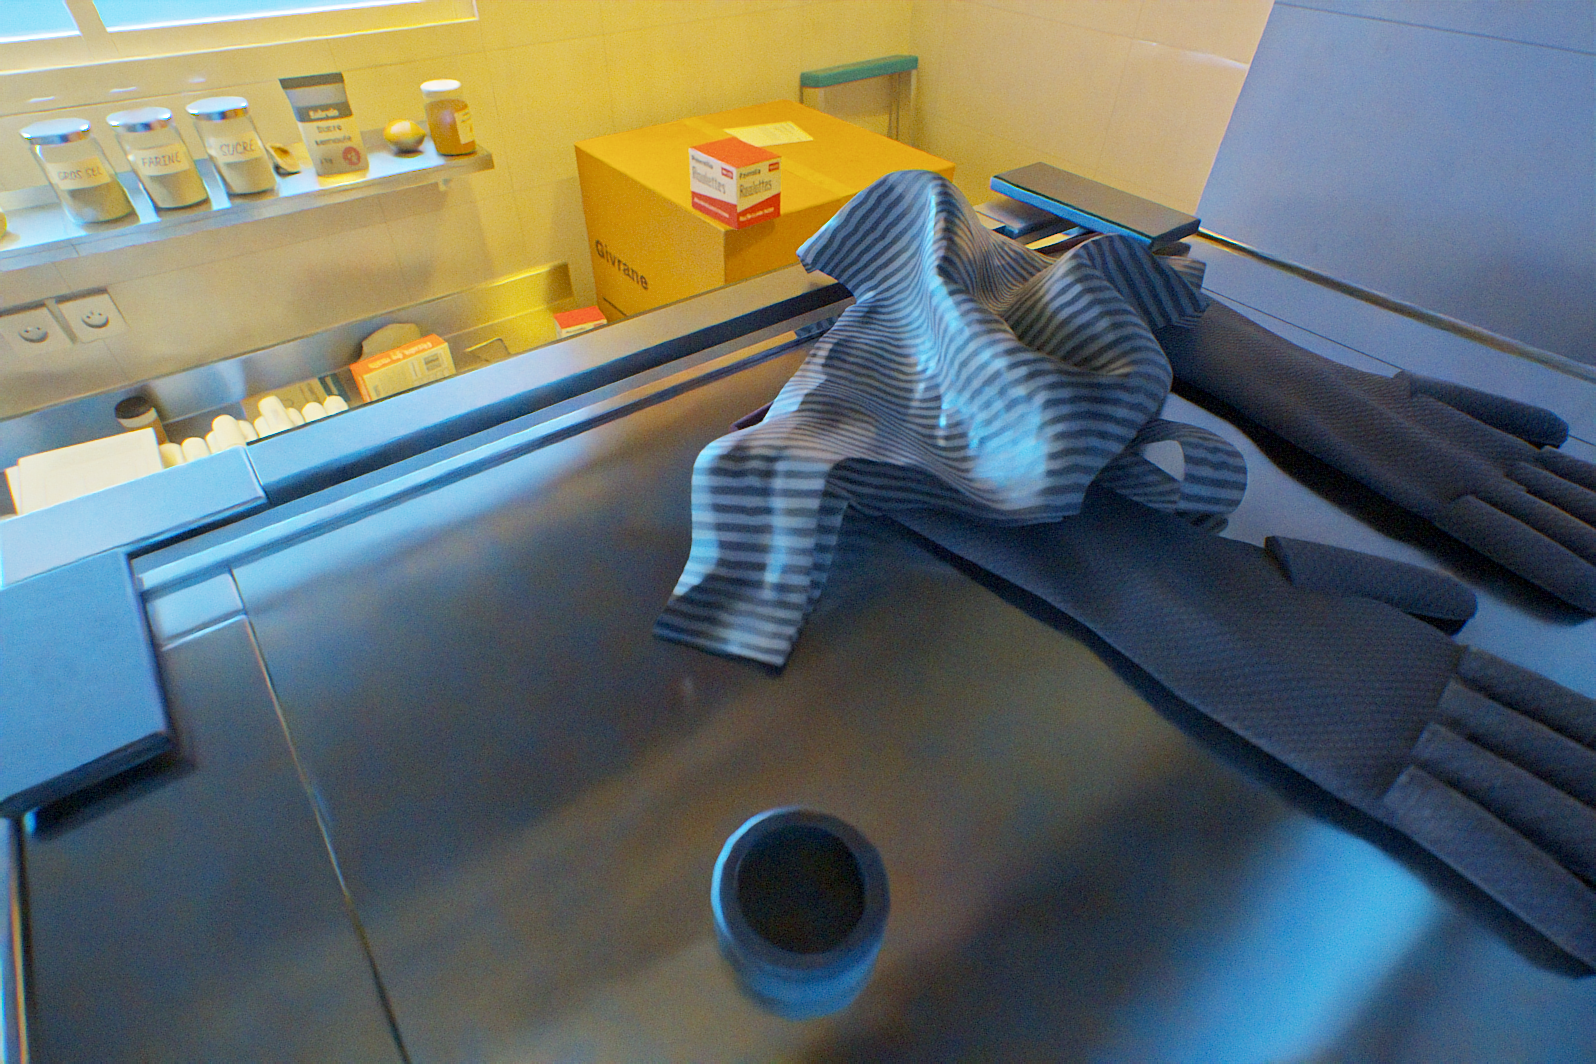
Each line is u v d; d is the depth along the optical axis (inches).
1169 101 73.99
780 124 79.13
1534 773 10.50
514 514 14.55
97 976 8.87
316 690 11.68
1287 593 12.56
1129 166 79.49
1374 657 11.63
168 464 61.82
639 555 13.82
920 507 14.34
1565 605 13.21
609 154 72.42
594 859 9.91
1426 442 15.32
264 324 69.72
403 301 75.92
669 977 8.93
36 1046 8.38
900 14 91.74
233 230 64.55
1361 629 12.05
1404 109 24.31
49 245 52.46
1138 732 11.34
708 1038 8.50
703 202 61.95
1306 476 15.62
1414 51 23.61
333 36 61.57
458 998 8.74
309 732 11.17
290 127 63.07
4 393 61.54
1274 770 10.92
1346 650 11.72
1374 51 24.32
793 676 12.00
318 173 61.83
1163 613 12.25
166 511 14.61
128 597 12.29
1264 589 12.59
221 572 13.40
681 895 9.60
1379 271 26.48
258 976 8.88
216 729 11.18
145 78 56.53
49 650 11.51
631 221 71.76
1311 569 12.83
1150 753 11.09
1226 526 14.53
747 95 85.78
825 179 68.20
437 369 69.78
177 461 62.29
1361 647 11.77
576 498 14.89
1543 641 12.64
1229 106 70.21
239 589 13.21
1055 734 11.31
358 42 62.69
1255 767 10.95
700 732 11.27
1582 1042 8.59
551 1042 8.45
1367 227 26.25
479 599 13.03
